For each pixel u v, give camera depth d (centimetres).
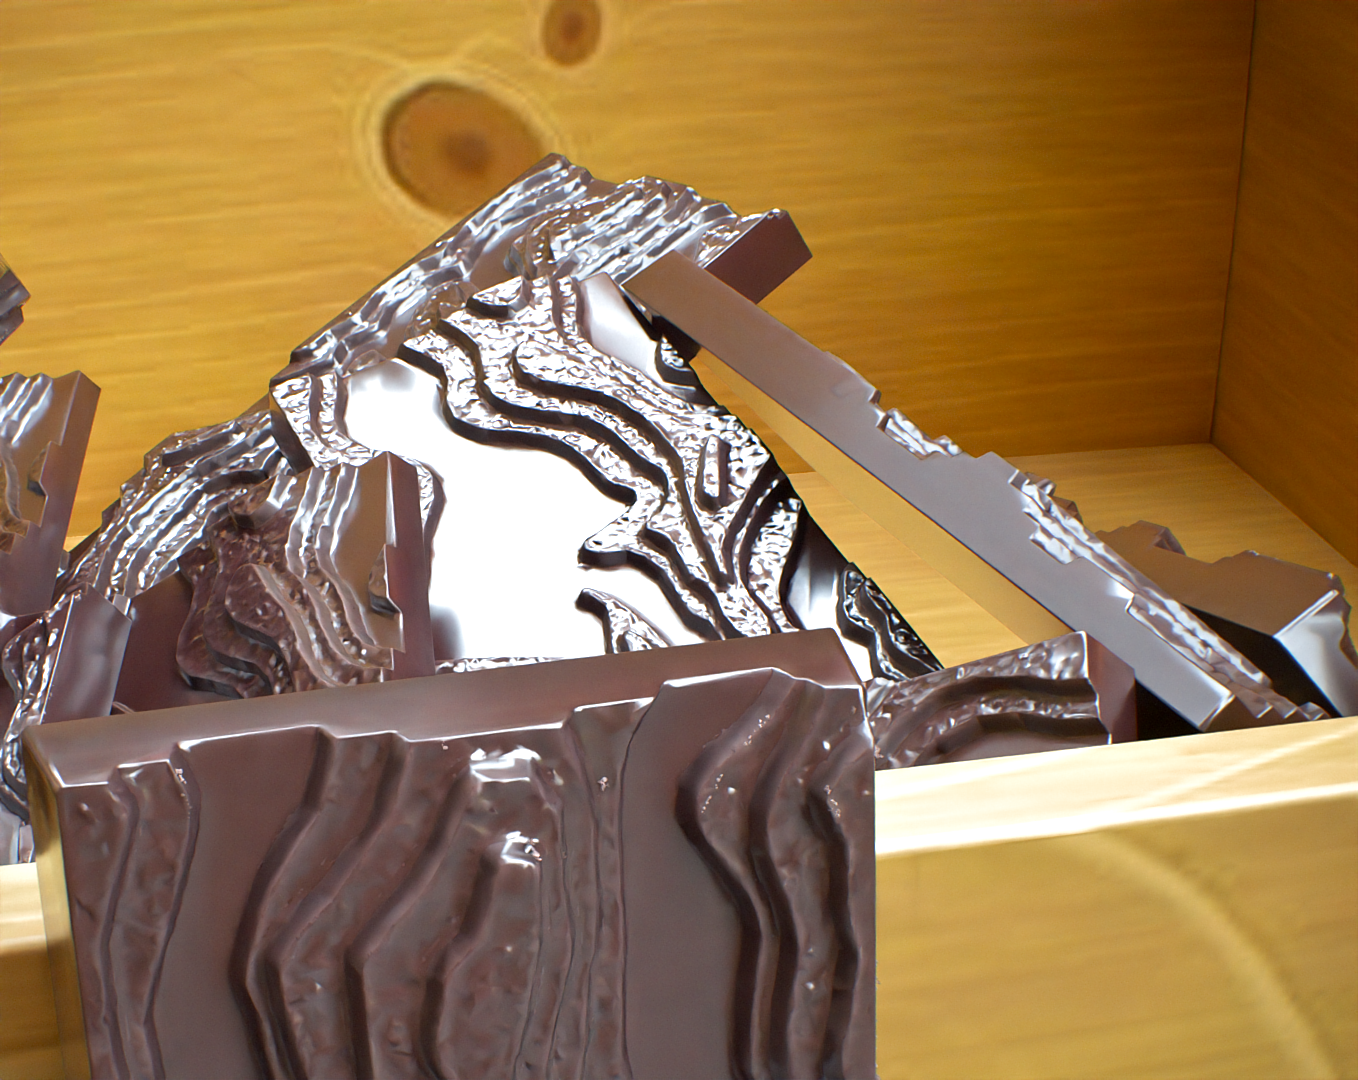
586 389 35.3
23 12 46.6
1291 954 19.9
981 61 51.0
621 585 33.4
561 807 16.6
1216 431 56.3
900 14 50.1
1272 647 27.6
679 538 33.2
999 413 55.2
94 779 15.9
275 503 33.1
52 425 39.1
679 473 34.0
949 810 18.9
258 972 16.7
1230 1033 20.1
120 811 15.9
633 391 35.4
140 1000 16.6
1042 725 25.4
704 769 17.1
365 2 47.9
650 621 32.9
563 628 33.1
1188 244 54.0
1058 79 51.5
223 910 16.8
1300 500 52.6
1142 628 26.3
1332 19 48.3
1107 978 19.6
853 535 51.9
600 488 34.8
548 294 37.3
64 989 16.8
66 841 15.9
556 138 50.1
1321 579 27.8
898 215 52.4
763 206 51.7
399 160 49.7
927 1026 19.4
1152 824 18.9
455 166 50.0
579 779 16.6
